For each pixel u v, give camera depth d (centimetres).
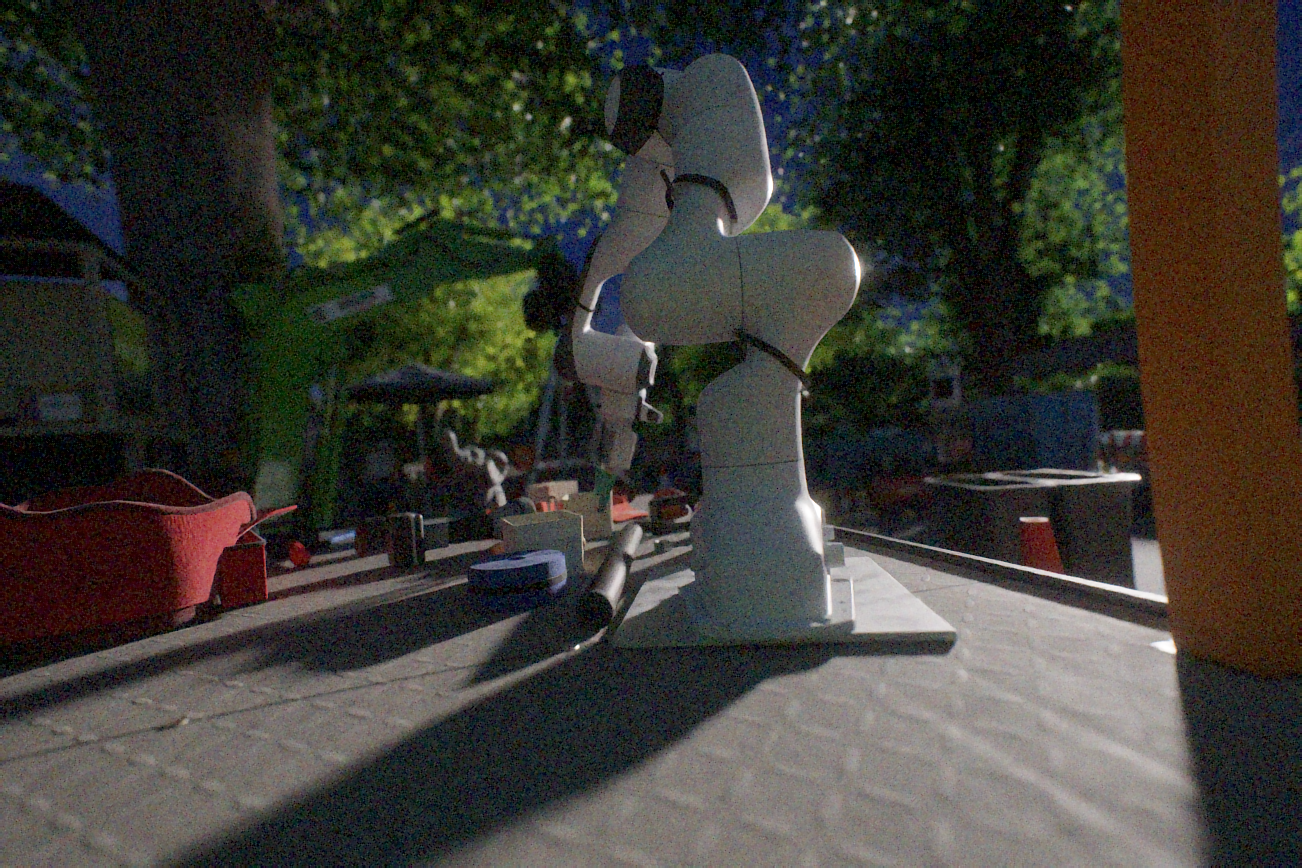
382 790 33.6
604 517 115.5
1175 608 43.7
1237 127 40.0
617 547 81.4
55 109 1101.1
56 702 54.9
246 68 623.7
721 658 47.6
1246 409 39.8
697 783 31.1
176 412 344.4
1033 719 35.2
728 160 62.3
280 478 313.6
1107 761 30.9
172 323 345.6
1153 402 43.6
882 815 27.6
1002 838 25.9
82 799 37.3
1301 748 31.7
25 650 67.8
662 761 33.4
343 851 28.9
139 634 73.4
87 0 569.9
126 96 572.2
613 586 62.0
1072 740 32.9
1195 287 40.8
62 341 269.2
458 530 109.3
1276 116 40.7
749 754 33.4
